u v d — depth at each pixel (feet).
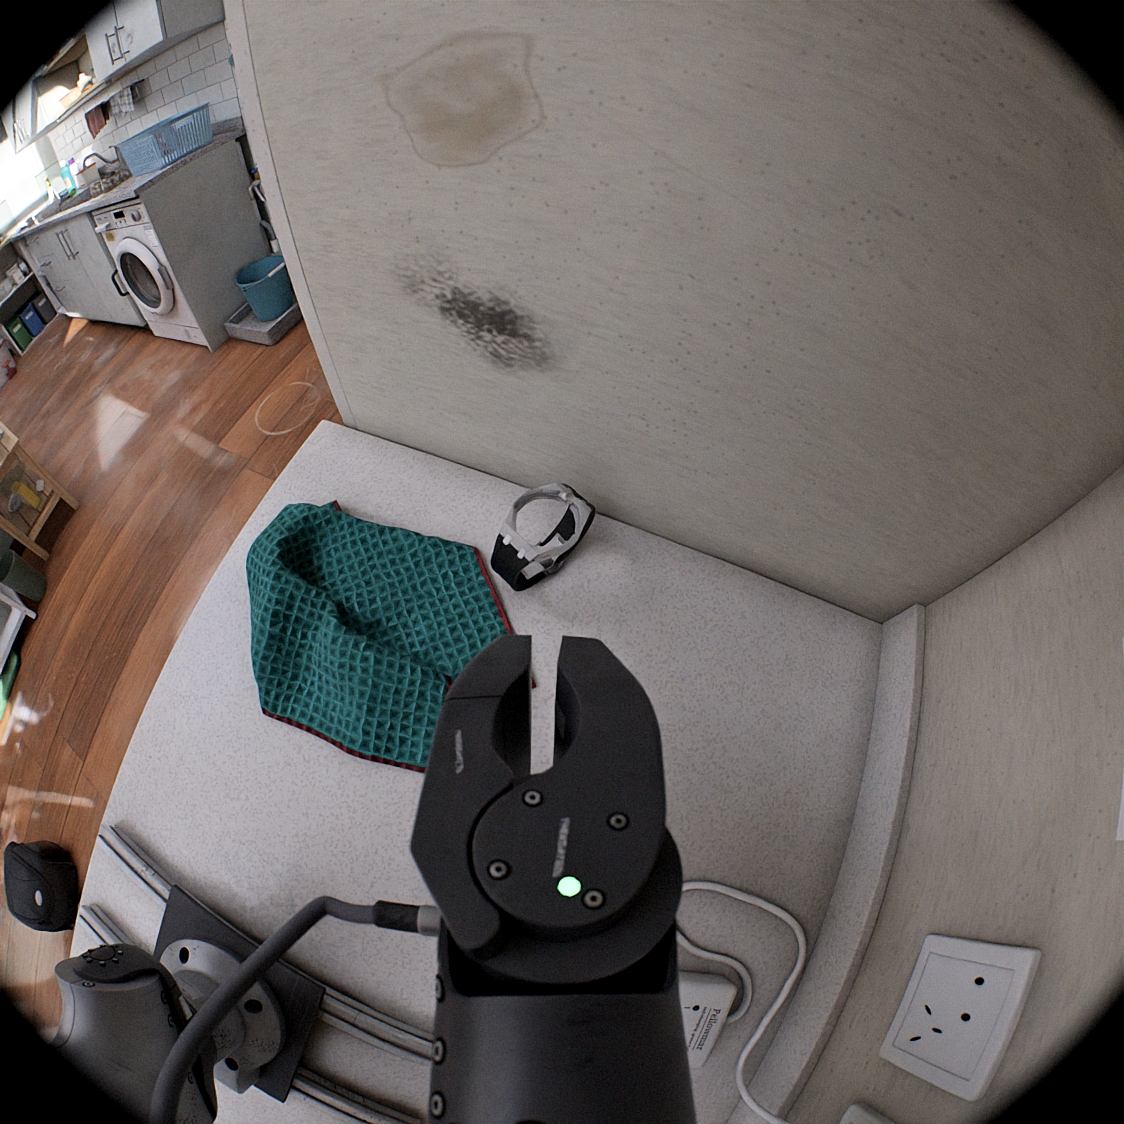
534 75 0.418
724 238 0.559
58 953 1.673
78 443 4.628
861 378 0.651
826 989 0.640
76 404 5.000
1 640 2.925
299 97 0.474
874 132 0.333
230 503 4.365
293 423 4.902
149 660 3.494
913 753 0.864
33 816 2.371
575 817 0.351
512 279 0.753
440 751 0.404
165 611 3.744
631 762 0.404
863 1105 0.319
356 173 0.615
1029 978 0.250
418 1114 0.520
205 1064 0.318
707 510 1.110
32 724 2.847
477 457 1.277
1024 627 0.652
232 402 5.031
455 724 0.436
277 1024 0.528
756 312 0.643
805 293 0.578
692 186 0.508
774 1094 0.500
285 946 0.304
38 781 2.583
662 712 1.053
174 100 3.106
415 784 0.936
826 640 1.160
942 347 0.528
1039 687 0.560
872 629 1.184
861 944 0.656
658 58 0.358
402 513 1.239
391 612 1.094
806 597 1.215
